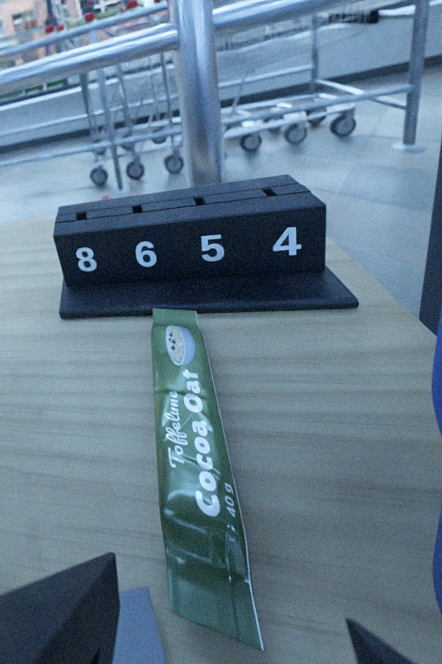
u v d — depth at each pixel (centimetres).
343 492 12.9
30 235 36.3
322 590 11.0
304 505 12.8
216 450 13.6
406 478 12.7
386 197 123.6
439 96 182.9
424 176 128.3
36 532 14.2
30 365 21.7
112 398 18.4
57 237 24.7
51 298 26.7
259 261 21.8
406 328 17.5
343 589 10.9
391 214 115.4
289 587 11.2
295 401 16.0
